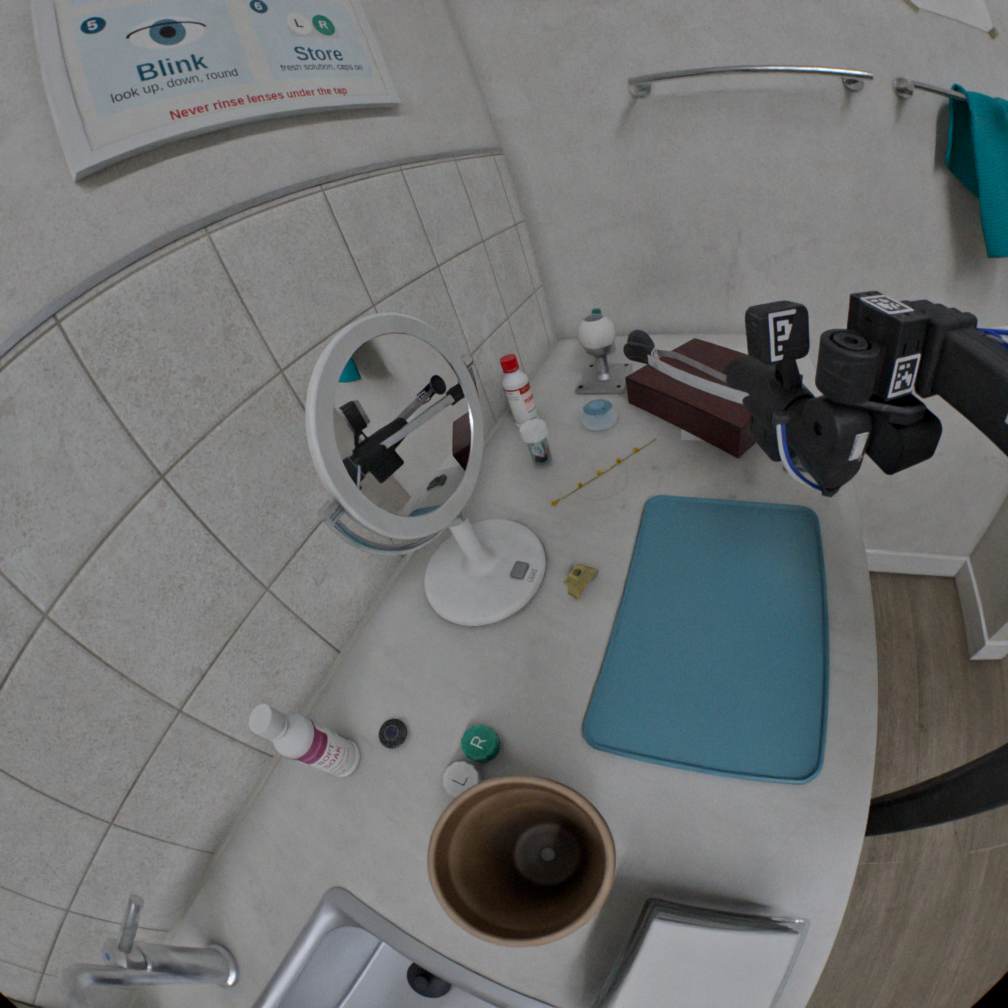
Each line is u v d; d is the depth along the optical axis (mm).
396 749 332
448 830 198
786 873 152
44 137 100
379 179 409
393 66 384
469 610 417
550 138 607
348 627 442
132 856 171
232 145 251
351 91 331
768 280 619
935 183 296
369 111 376
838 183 421
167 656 255
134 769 206
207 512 294
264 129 272
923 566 784
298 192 321
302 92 280
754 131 439
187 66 168
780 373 287
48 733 146
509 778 209
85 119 119
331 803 297
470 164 562
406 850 252
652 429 571
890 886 291
